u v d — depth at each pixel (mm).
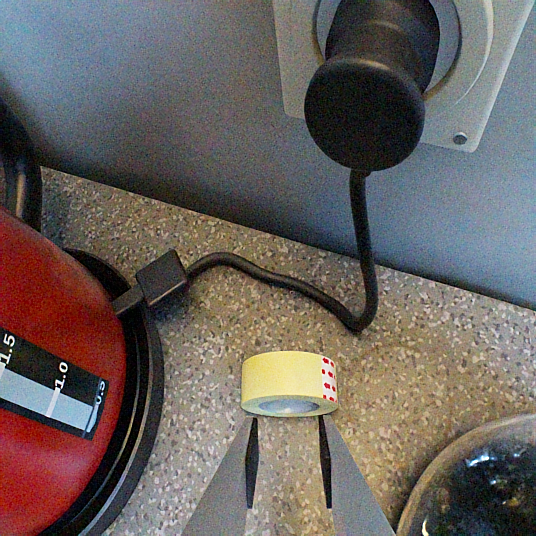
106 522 239
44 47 266
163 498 249
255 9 188
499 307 261
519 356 248
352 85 118
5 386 163
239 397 264
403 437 242
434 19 127
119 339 247
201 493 247
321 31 148
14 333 168
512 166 203
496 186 217
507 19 121
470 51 130
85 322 216
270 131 249
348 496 120
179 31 215
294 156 259
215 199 340
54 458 196
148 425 250
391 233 286
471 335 258
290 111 185
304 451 247
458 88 142
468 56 132
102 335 229
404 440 241
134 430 247
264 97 229
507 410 238
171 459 257
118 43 239
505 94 175
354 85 118
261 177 290
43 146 383
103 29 234
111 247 323
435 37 127
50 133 358
